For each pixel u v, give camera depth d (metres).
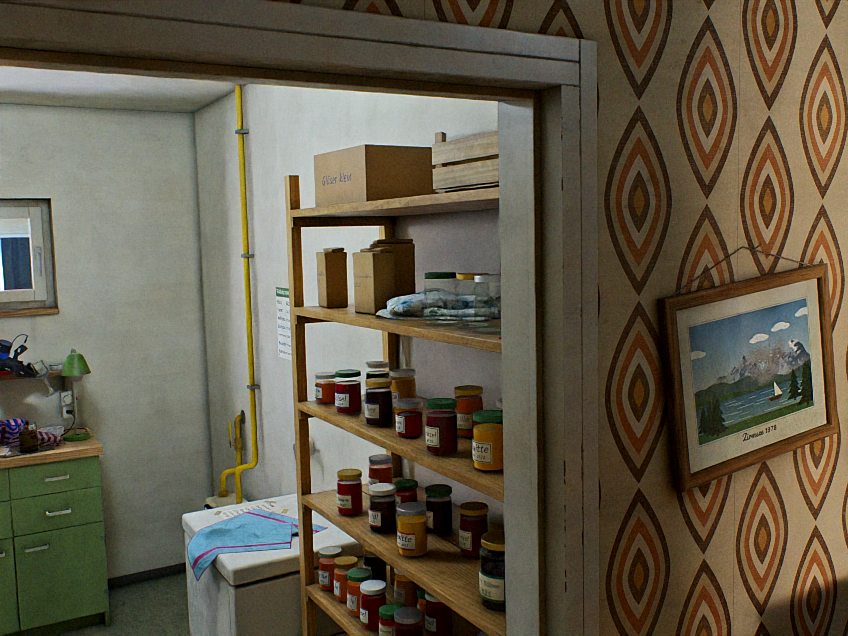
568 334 1.082
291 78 0.916
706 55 1.184
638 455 1.174
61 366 4.130
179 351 4.518
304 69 0.913
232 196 3.975
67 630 3.934
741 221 1.245
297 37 0.872
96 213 4.258
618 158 1.116
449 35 0.962
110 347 4.339
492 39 0.992
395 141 2.526
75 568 3.876
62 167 4.164
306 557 2.500
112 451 4.382
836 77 1.331
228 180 4.012
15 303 4.212
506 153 1.158
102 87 3.661
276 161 3.425
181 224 4.475
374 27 0.914
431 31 0.950
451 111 2.241
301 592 2.536
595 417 1.116
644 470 1.182
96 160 4.240
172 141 4.420
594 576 1.135
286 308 3.440
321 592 2.454
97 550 3.919
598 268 1.112
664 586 1.219
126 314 4.367
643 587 1.198
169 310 4.476
